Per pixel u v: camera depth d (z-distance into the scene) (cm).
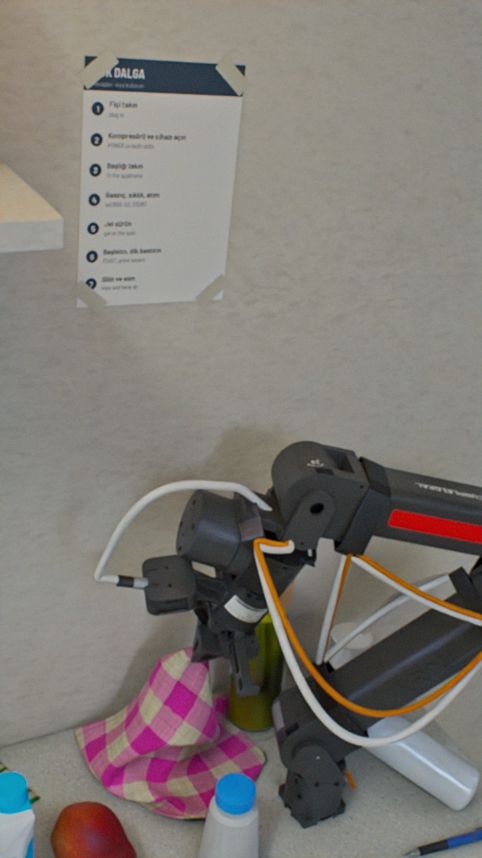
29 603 102.2
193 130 87.0
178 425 100.6
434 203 102.5
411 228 102.6
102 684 111.8
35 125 80.8
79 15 78.5
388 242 102.1
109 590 106.2
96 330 91.6
